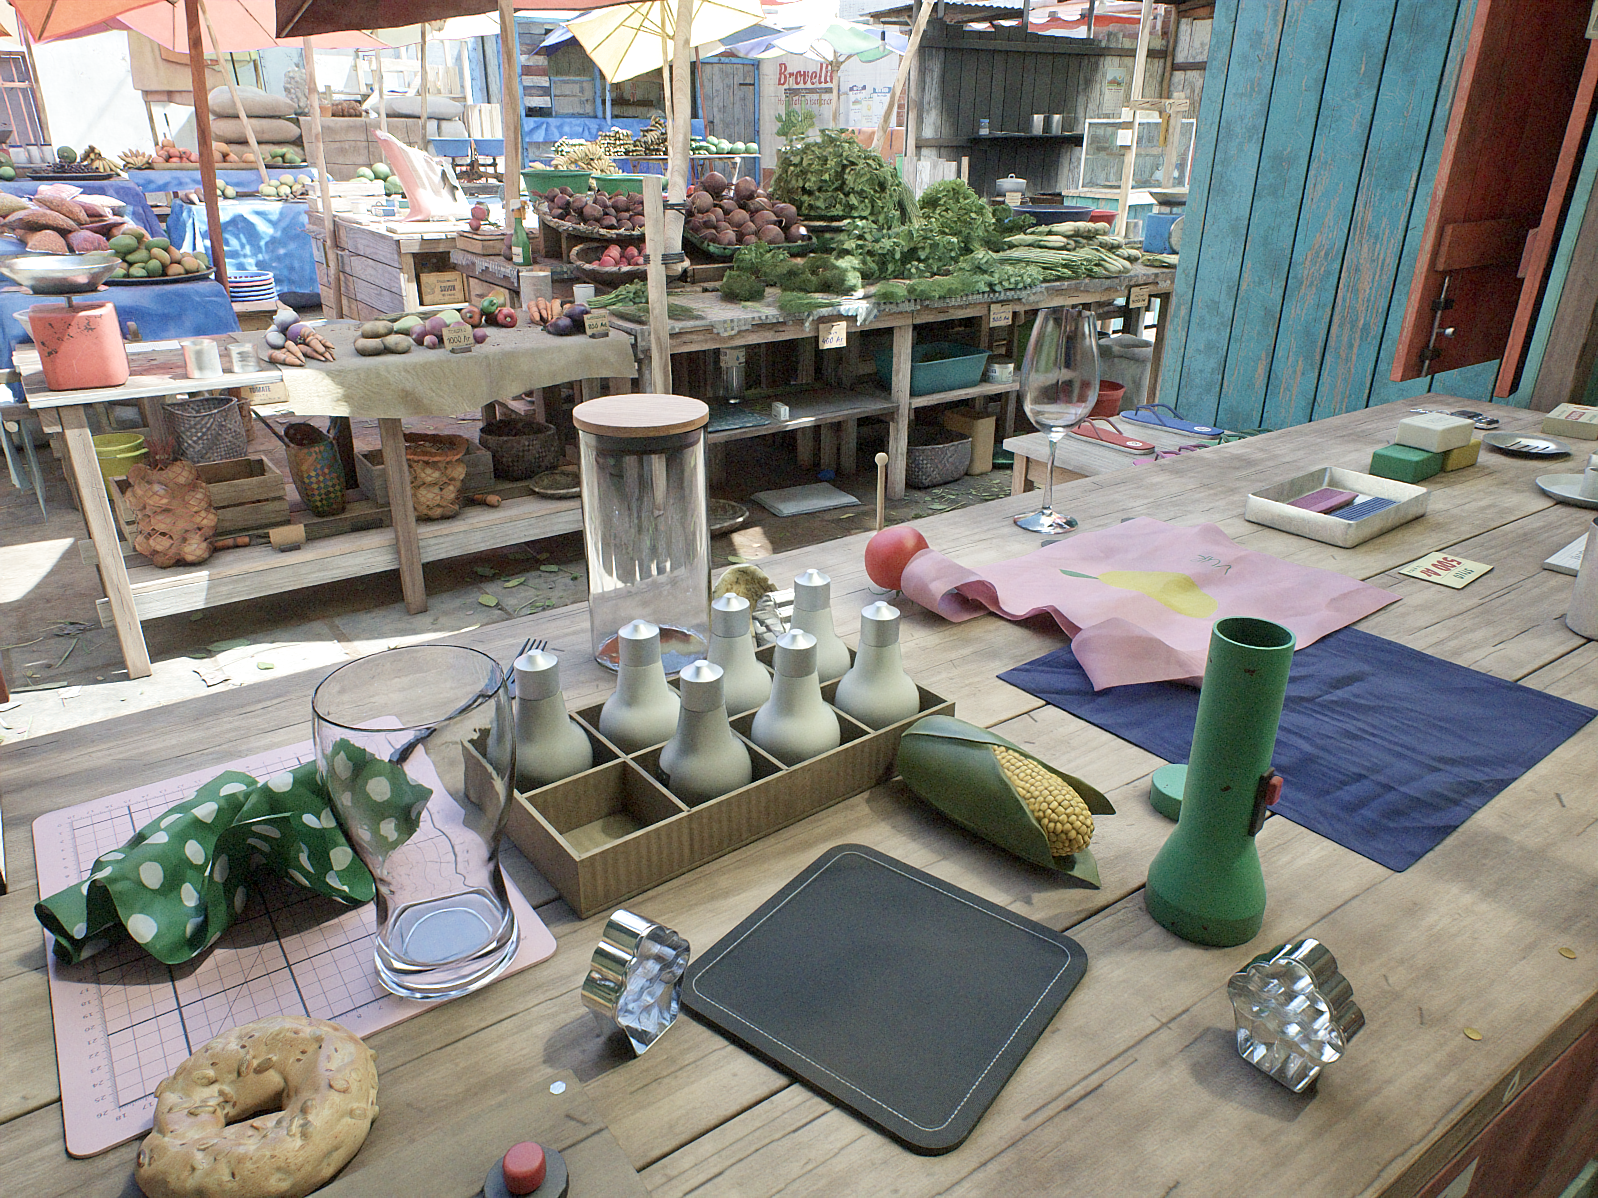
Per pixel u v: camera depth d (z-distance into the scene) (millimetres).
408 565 3078
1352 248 2470
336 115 10060
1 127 10871
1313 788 728
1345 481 1297
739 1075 508
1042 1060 517
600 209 3903
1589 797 723
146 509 2807
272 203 7597
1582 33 1785
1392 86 2331
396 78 12554
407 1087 502
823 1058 511
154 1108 489
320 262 6889
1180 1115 490
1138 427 2762
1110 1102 496
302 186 7841
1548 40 1735
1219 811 570
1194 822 582
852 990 551
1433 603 1013
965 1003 544
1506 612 995
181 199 7569
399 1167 439
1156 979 566
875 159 4457
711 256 4215
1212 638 552
